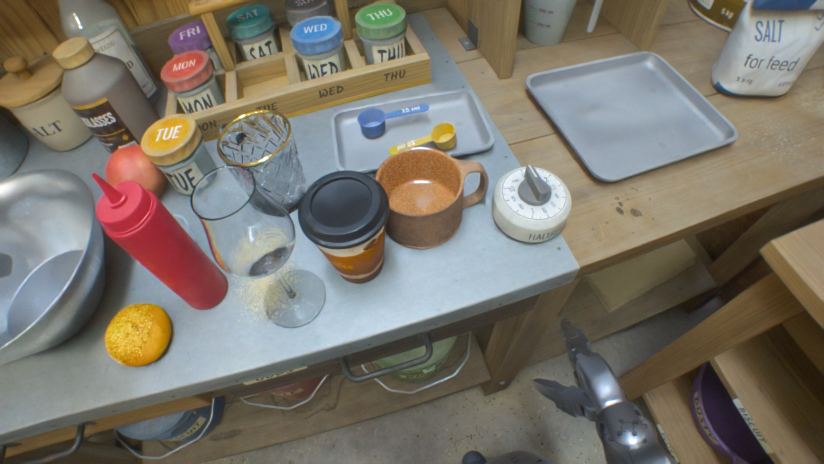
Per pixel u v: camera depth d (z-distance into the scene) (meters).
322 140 0.588
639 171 0.496
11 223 0.472
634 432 0.380
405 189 0.512
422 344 0.572
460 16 0.717
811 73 0.624
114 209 0.319
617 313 1.081
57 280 0.483
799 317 0.536
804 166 0.512
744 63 0.544
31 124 0.567
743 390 0.682
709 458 0.889
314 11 0.614
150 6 0.632
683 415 0.953
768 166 0.516
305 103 0.607
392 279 0.461
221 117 0.580
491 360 0.974
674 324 1.247
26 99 0.531
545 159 0.545
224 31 0.687
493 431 1.123
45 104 0.554
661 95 0.604
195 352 0.425
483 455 1.089
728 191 0.497
